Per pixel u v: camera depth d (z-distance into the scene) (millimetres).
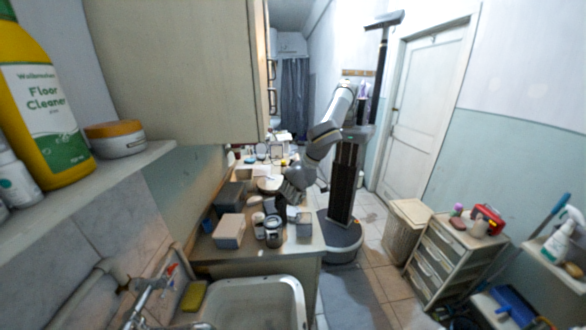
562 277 482
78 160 227
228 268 698
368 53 2078
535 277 741
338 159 1418
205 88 398
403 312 1168
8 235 127
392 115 2108
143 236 456
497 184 967
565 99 611
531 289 752
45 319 209
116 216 378
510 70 842
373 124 1147
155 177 533
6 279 173
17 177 155
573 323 539
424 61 1566
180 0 317
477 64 1026
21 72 153
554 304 628
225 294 652
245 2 333
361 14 1881
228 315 671
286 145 2288
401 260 1443
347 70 2129
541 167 740
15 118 156
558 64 614
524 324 636
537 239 655
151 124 419
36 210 164
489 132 1000
